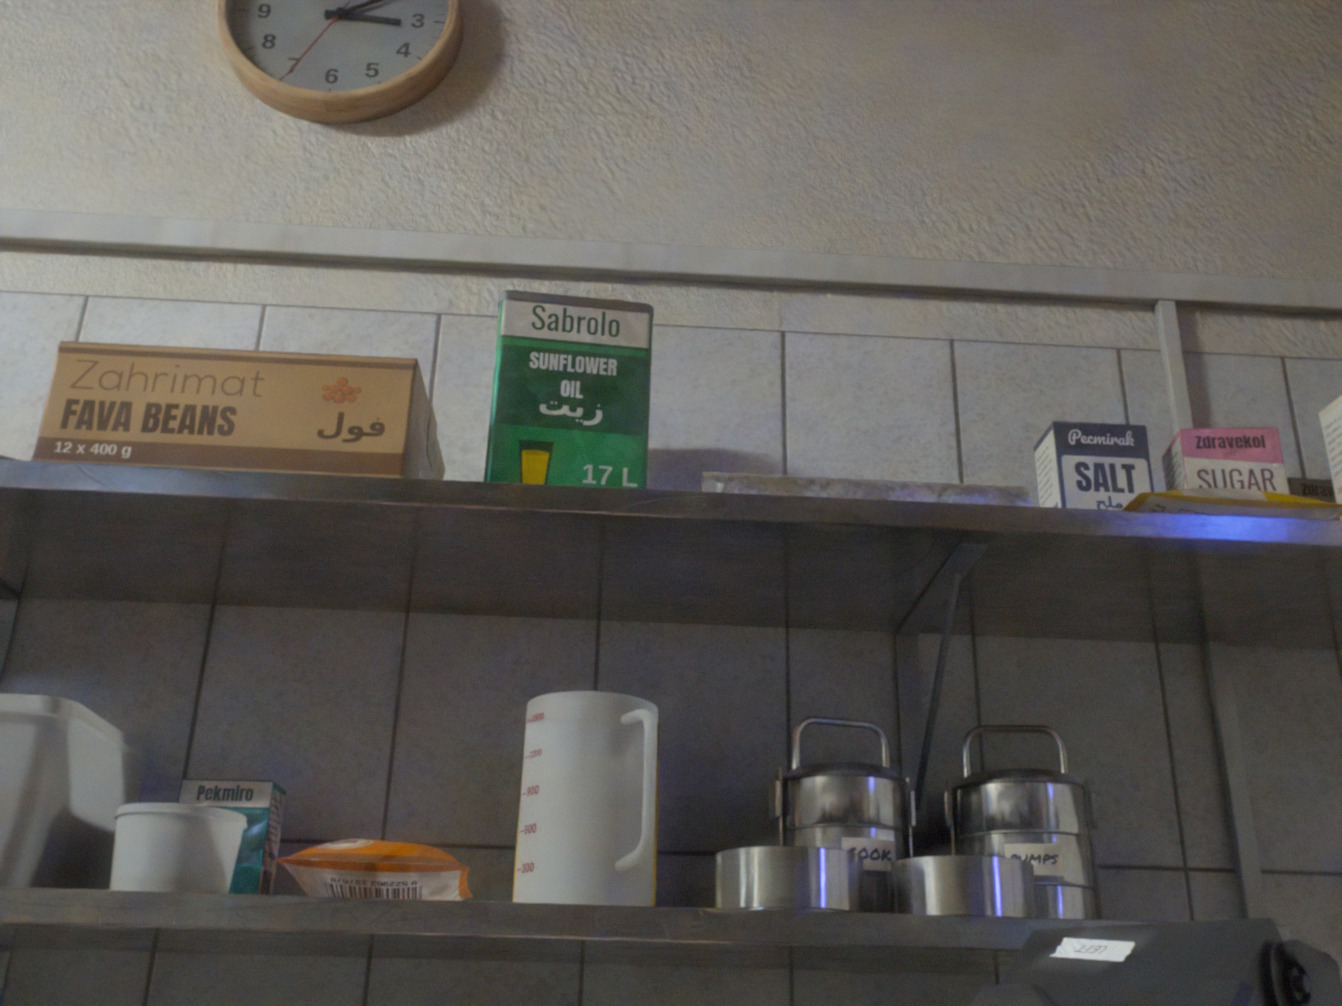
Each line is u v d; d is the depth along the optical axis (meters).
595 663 1.346
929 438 1.474
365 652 1.336
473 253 1.512
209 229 1.503
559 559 1.194
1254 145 1.671
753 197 1.590
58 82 1.593
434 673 1.332
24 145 1.554
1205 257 1.597
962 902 1.041
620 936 0.957
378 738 1.302
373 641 1.341
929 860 1.063
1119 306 1.561
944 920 0.976
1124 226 1.608
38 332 1.457
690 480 1.435
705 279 1.531
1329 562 1.157
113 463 1.107
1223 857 1.308
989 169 1.629
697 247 1.535
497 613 1.347
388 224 1.542
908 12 1.723
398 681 1.326
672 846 1.278
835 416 1.478
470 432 1.441
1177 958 0.424
